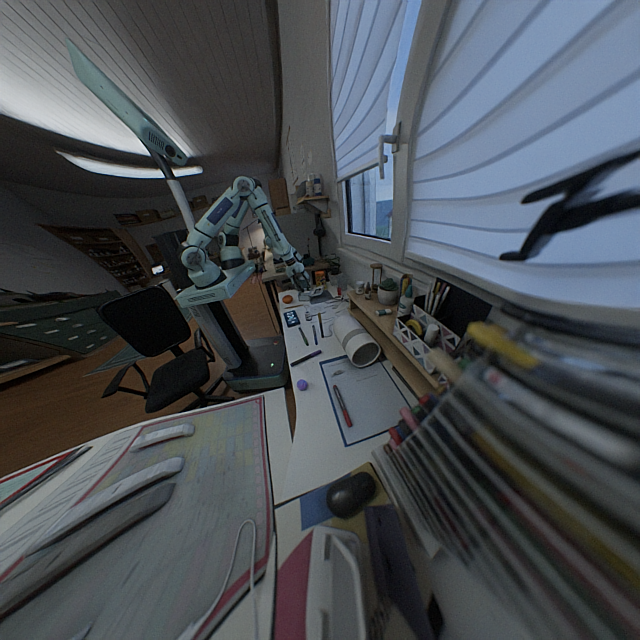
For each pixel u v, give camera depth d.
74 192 2.680
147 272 3.507
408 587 0.167
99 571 0.272
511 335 0.123
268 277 1.248
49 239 2.691
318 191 1.022
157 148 0.507
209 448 0.399
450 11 0.263
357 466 0.326
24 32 1.157
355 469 0.306
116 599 0.251
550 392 0.087
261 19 0.976
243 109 1.352
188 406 1.135
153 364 1.744
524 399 0.070
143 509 0.286
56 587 0.276
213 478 0.335
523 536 0.094
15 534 0.334
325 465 0.337
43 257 2.572
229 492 0.312
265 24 0.984
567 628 0.088
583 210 0.130
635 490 0.052
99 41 1.102
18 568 0.303
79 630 0.247
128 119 0.455
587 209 0.129
